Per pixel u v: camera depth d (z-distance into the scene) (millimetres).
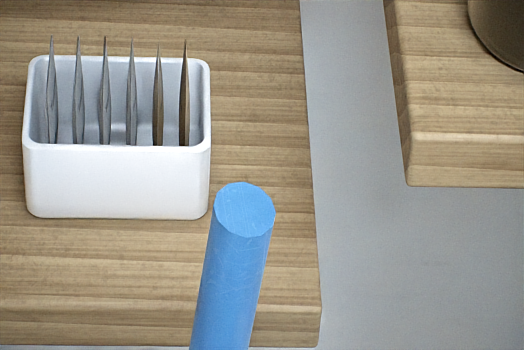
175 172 782
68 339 781
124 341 783
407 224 1059
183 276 782
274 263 791
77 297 769
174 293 775
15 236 792
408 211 1052
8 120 845
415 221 1058
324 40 958
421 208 1050
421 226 1061
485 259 1083
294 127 855
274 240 801
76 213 797
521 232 1069
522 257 1084
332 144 1011
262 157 839
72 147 770
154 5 913
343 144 1012
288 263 792
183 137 785
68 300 767
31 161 774
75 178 782
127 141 790
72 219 802
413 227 1061
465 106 694
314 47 961
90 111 833
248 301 616
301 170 835
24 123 779
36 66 809
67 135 833
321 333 1124
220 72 880
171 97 830
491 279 1096
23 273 777
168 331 780
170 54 887
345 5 942
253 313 626
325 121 999
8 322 771
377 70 975
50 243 790
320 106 991
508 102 697
